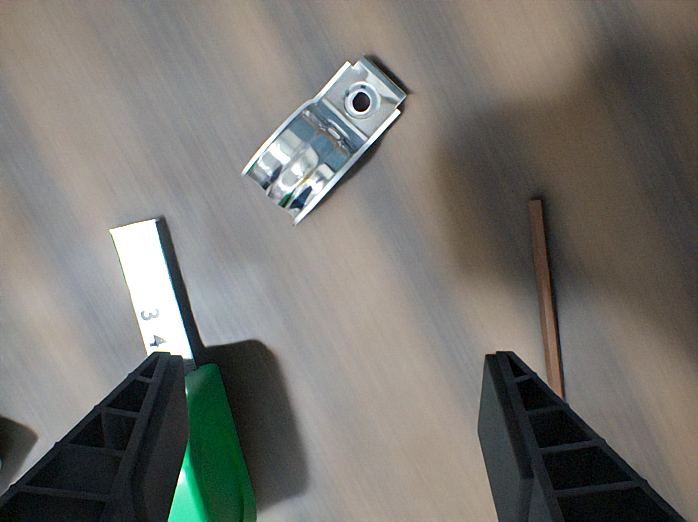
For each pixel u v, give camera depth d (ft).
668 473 1.019
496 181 0.972
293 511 1.035
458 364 1.004
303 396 1.013
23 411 1.022
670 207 0.973
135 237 0.967
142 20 0.953
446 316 0.996
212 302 0.998
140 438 0.401
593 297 0.990
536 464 0.390
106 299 1.000
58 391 1.017
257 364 1.009
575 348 0.999
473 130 0.964
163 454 0.423
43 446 1.028
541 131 0.963
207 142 0.971
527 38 0.948
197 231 0.986
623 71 0.952
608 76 0.953
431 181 0.973
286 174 0.877
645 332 0.995
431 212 0.978
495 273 0.988
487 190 0.974
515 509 0.400
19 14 0.954
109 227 0.987
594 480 0.412
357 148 0.933
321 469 1.026
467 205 0.976
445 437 1.018
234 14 0.950
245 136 0.969
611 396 1.007
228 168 0.975
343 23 0.949
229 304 0.998
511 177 0.971
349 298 0.995
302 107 0.879
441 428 1.016
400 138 0.967
